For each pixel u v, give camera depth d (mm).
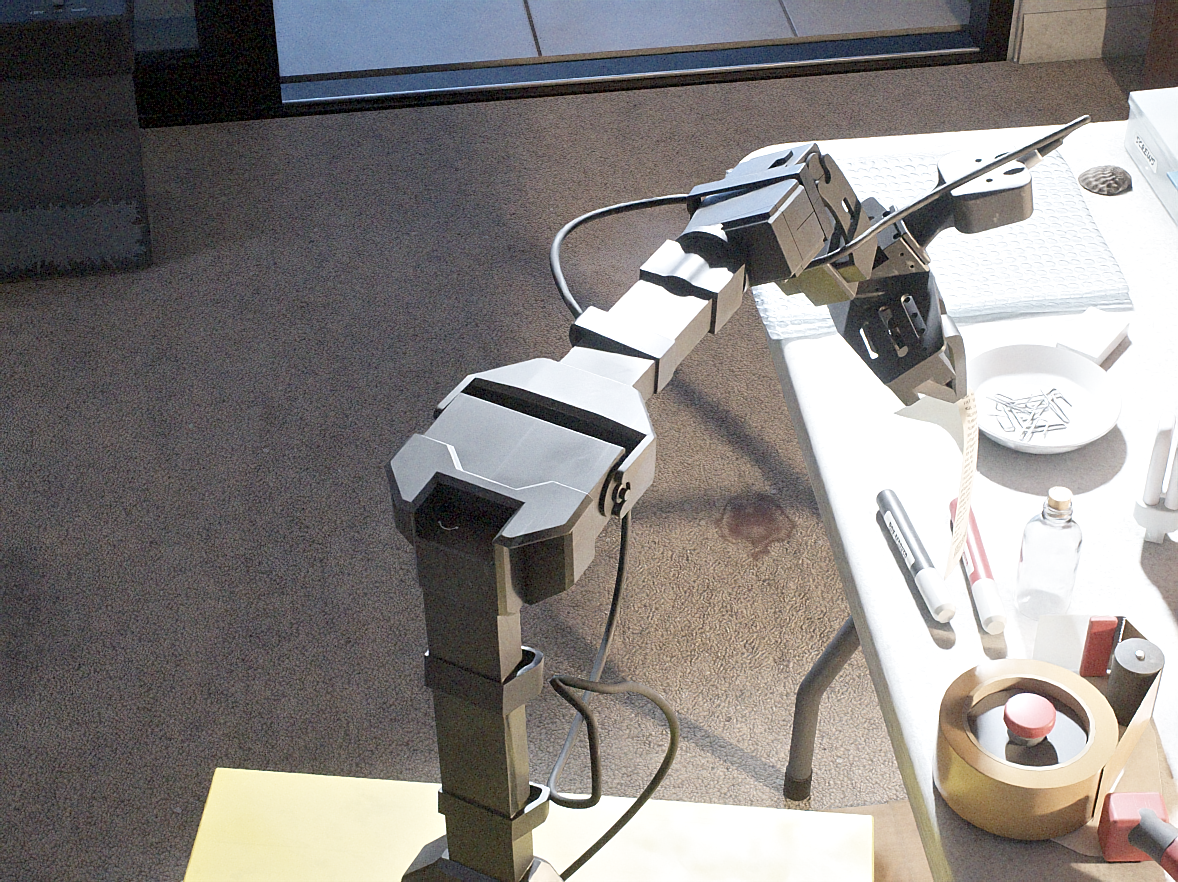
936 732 1446
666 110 3464
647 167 3345
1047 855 1415
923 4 3713
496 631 1068
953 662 1541
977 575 1581
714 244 1219
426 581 1070
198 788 2431
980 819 1421
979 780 1402
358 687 2545
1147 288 1867
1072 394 1750
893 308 1353
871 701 2532
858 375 1778
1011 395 1751
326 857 1458
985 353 1759
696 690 2544
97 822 2395
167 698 2531
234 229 3220
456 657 1097
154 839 2378
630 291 1195
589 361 1143
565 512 1036
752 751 2475
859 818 1485
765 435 2881
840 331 1369
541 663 1107
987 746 1427
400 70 3560
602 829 1477
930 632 1563
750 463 2839
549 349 3013
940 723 1429
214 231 3216
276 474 2820
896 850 2311
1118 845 1396
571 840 1470
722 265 1213
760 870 1452
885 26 3658
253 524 2750
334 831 1474
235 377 2965
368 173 3330
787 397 1803
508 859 1186
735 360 2997
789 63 3562
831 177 1296
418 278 3133
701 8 3699
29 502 2778
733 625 2622
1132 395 1761
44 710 2516
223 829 1475
